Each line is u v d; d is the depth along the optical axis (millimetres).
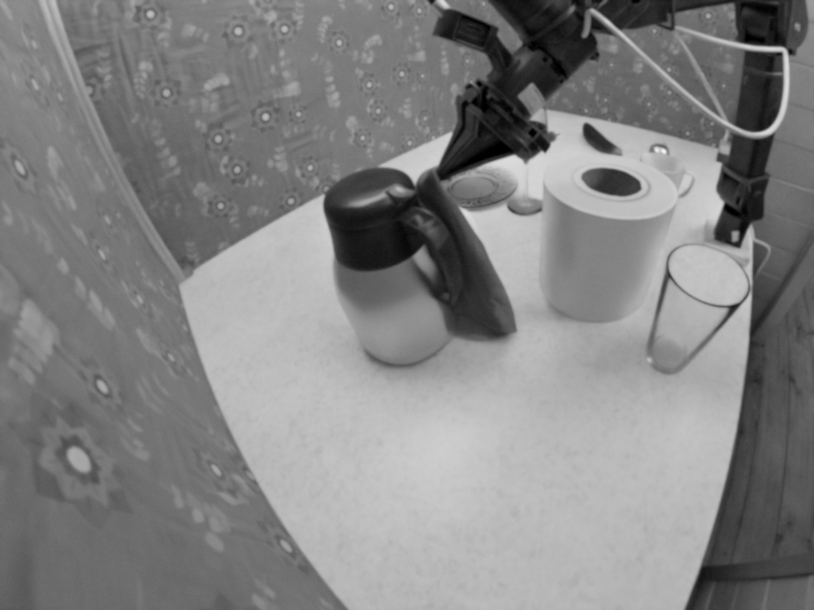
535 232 587
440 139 999
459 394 339
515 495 249
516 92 275
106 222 238
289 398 318
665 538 202
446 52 907
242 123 515
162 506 93
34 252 94
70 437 64
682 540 197
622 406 319
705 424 287
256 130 545
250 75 495
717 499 221
